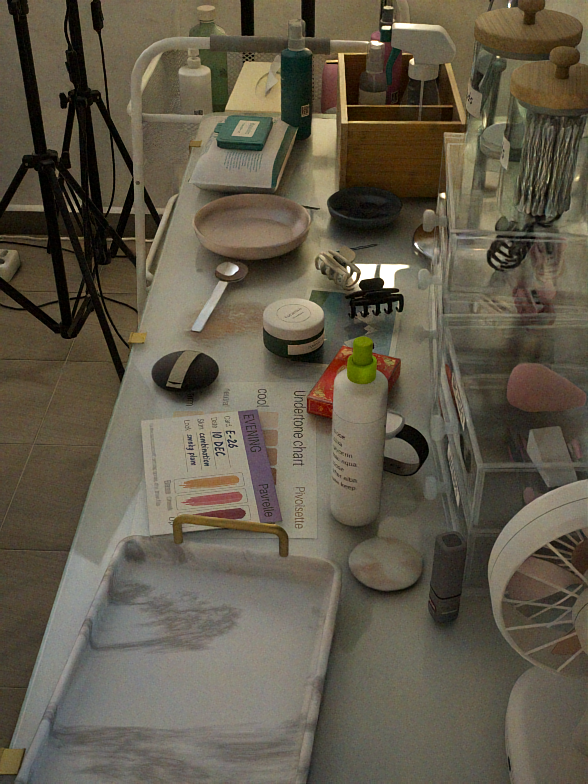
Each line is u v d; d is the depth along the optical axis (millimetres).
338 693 706
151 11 2508
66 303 2324
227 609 748
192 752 654
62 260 2265
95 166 2517
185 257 1188
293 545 818
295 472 887
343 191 1269
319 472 888
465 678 716
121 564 776
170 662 710
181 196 1314
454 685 711
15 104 2663
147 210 2815
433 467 893
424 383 991
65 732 667
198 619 741
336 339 1052
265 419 946
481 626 752
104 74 2413
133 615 744
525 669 722
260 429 922
